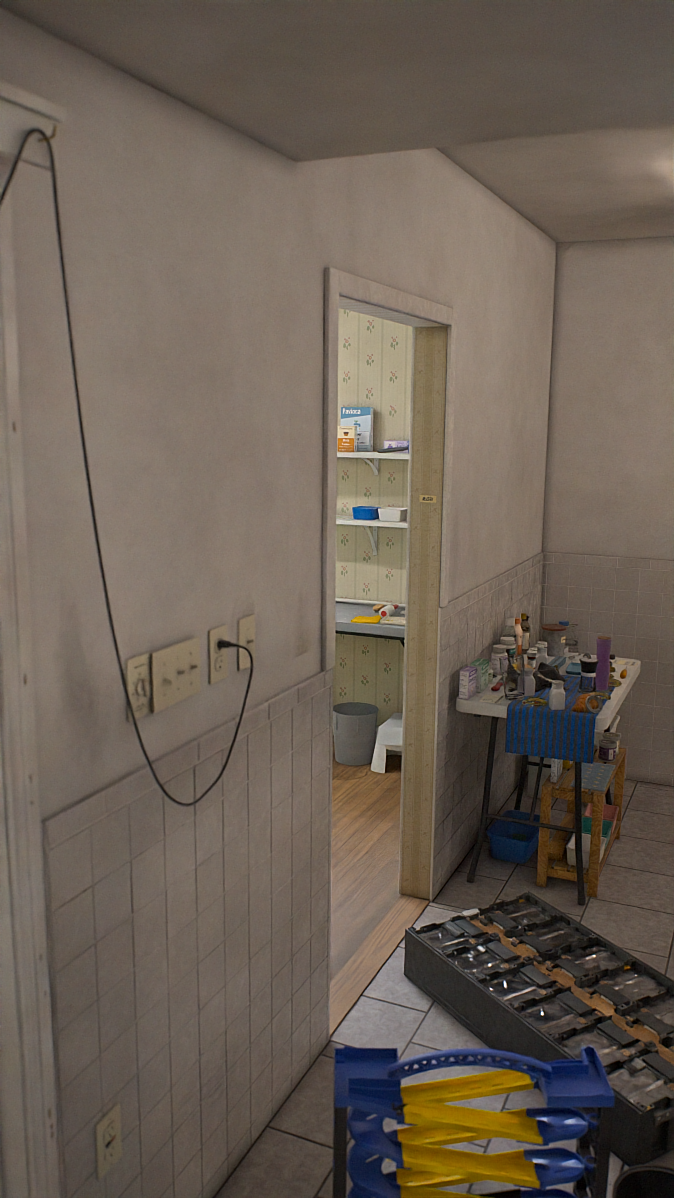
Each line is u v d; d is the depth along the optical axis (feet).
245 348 6.691
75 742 5.382
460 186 10.553
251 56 5.005
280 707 7.585
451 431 10.823
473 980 9.221
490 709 11.464
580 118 5.981
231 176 6.337
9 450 4.612
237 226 6.458
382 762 16.024
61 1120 5.505
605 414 15.090
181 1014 6.612
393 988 9.974
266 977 7.770
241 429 6.737
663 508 14.971
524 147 9.675
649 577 15.195
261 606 7.226
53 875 5.256
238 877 7.192
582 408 15.216
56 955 5.335
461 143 6.564
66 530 5.162
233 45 4.857
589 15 4.442
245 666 7.043
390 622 15.431
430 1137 6.719
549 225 13.580
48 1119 5.300
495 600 13.278
